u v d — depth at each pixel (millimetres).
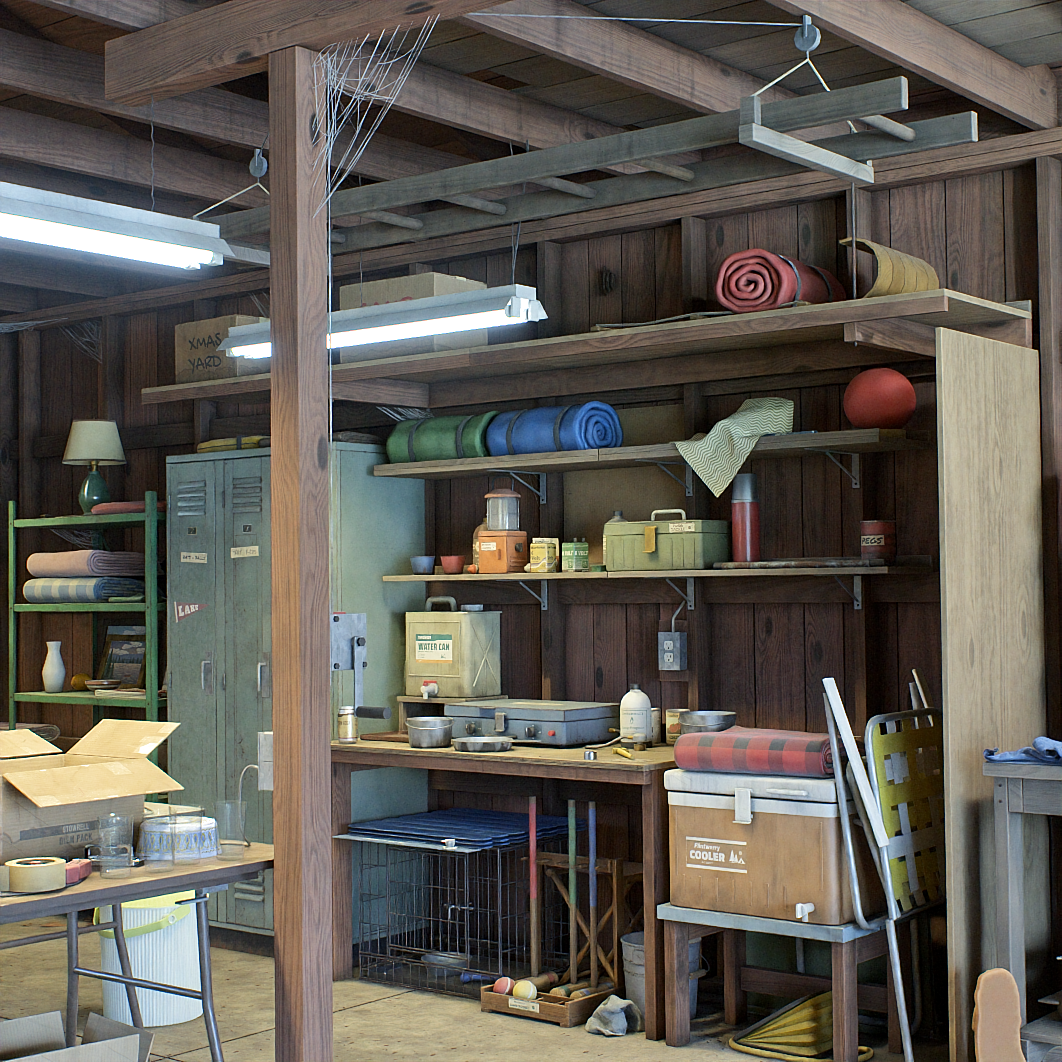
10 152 5173
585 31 4328
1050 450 4988
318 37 3665
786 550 5626
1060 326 5038
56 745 7925
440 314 5128
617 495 6039
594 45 4355
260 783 3736
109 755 3985
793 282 5014
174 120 4875
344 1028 5271
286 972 3670
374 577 6260
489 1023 5311
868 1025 5138
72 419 7975
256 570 6372
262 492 6360
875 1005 4994
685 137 3983
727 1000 5268
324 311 3746
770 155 4249
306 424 3695
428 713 6300
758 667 5683
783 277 4979
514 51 4694
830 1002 4935
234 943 6428
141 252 4058
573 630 6159
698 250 5802
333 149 5355
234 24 3828
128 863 3679
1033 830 4885
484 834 5628
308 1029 3647
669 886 5158
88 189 6133
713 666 5790
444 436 6054
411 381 6354
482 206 4674
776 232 5672
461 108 4891
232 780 6431
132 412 7704
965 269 5260
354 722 5852
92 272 7627
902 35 4320
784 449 5197
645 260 5995
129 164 5512
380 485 6298
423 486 6476
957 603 4556
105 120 6224
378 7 3556
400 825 5862
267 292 7156
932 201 5331
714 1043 5048
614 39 4422
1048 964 4937
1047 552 4988
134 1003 4640
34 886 3341
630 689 6000
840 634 5500
